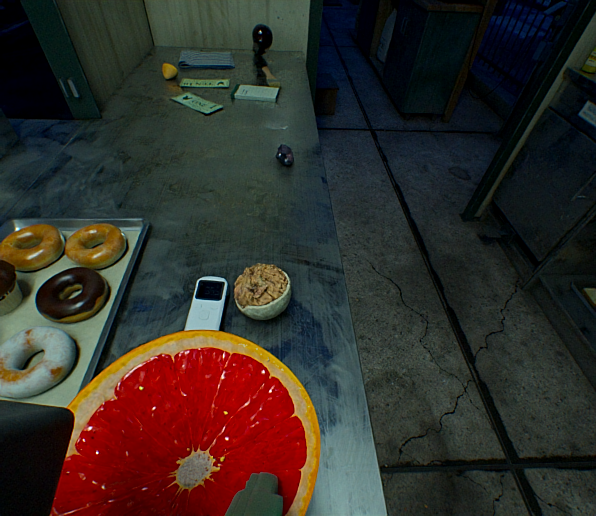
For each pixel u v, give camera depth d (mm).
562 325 1518
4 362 377
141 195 657
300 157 782
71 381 396
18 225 567
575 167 1395
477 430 1241
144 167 725
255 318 441
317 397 400
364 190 2276
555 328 1556
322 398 400
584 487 1130
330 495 334
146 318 465
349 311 488
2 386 360
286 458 143
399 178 2397
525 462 1174
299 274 533
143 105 942
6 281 427
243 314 477
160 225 599
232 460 135
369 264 1801
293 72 1181
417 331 1524
